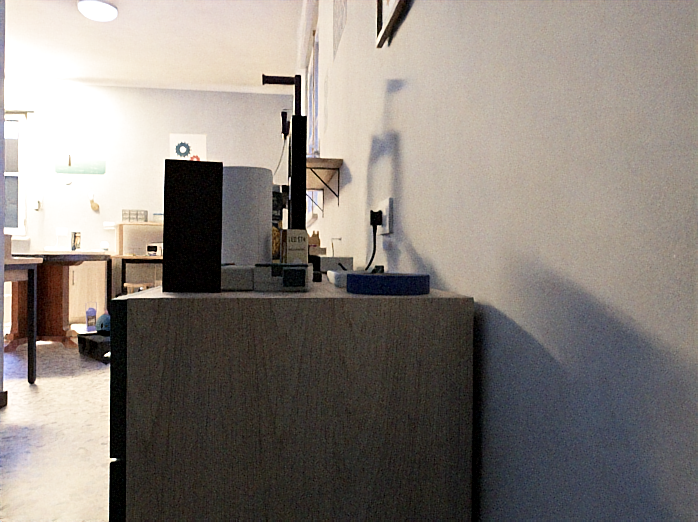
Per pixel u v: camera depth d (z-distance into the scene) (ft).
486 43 2.147
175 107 20.456
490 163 2.098
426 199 2.971
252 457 2.024
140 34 15.963
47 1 13.922
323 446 2.060
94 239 20.095
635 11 1.261
